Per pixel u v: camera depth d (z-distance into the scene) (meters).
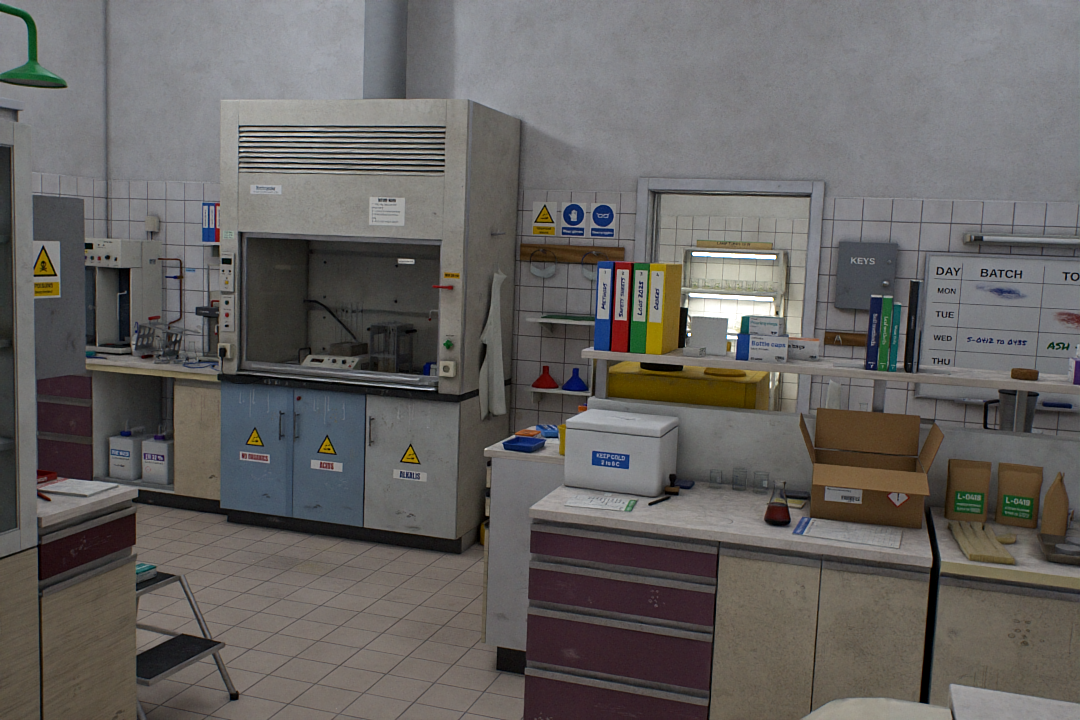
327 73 6.424
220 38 6.636
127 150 6.938
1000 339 5.351
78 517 3.014
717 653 3.042
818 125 5.550
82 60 6.719
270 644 4.282
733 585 3.008
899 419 3.365
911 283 3.381
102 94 6.912
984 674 2.813
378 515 5.672
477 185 5.477
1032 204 5.256
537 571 3.195
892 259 5.404
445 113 5.316
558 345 6.114
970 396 5.422
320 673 4.018
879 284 5.436
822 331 5.636
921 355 5.478
